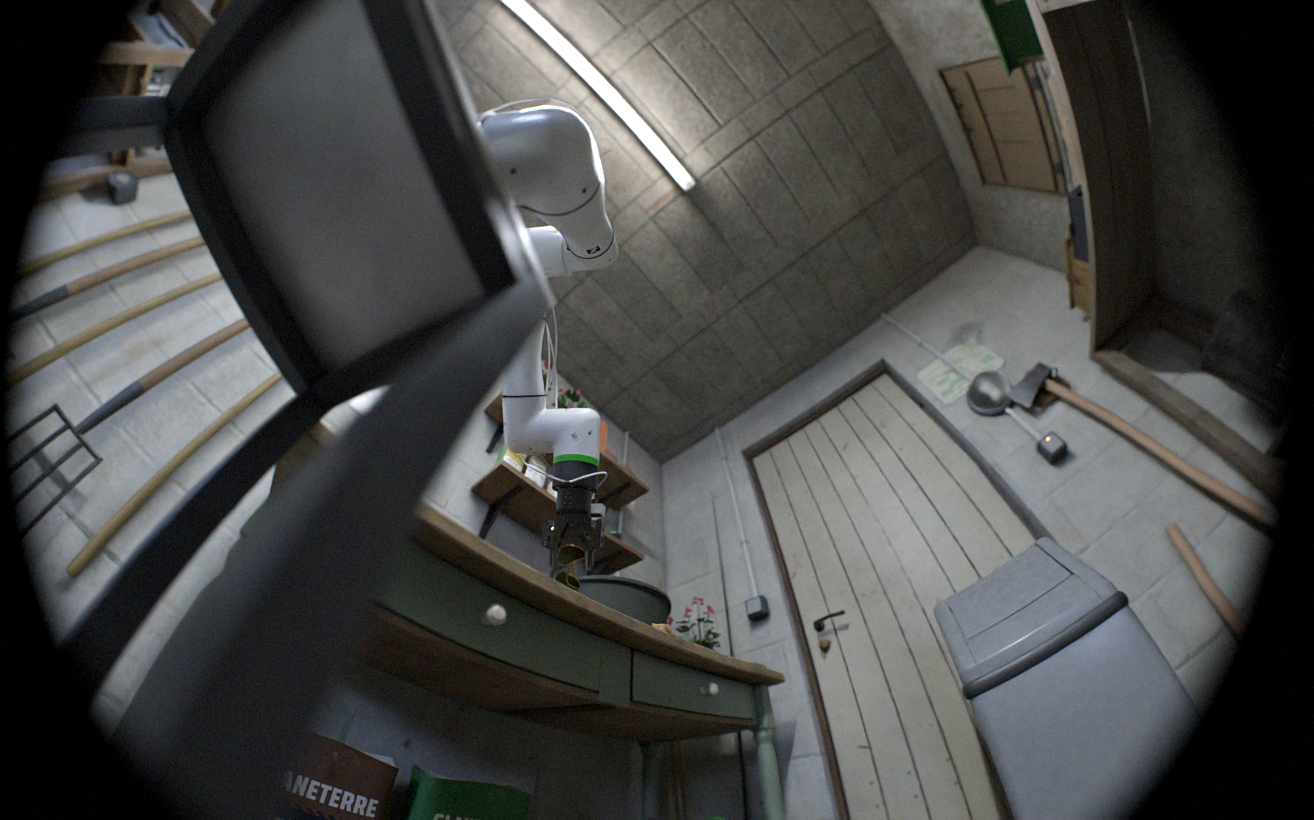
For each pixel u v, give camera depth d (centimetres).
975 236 148.8
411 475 11.8
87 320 28.3
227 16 10.7
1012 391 94.8
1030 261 118.7
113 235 33.7
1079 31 28.3
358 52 17.8
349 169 23.2
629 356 192.1
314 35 16.0
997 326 118.5
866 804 56.6
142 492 31.7
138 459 34.0
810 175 141.2
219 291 63.0
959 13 65.4
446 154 20.8
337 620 7.1
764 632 113.8
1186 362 47.5
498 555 46.6
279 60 16.4
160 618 26.6
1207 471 33.8
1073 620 33.5
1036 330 102.2
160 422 40.7
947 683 67.4
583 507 71.5
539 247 75.2
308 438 33.2
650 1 102.0
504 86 119.9
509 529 113.0
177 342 49.0
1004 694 35.5
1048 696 29.5
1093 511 58.7
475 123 22.8
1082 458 68.4
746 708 72.7
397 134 22.2
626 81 121.4
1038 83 59.5
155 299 42.2
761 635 113.7
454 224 23.6
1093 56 30.2
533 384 79.3
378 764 33.2
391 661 45.3
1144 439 50.4
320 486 8.1
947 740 56.4
